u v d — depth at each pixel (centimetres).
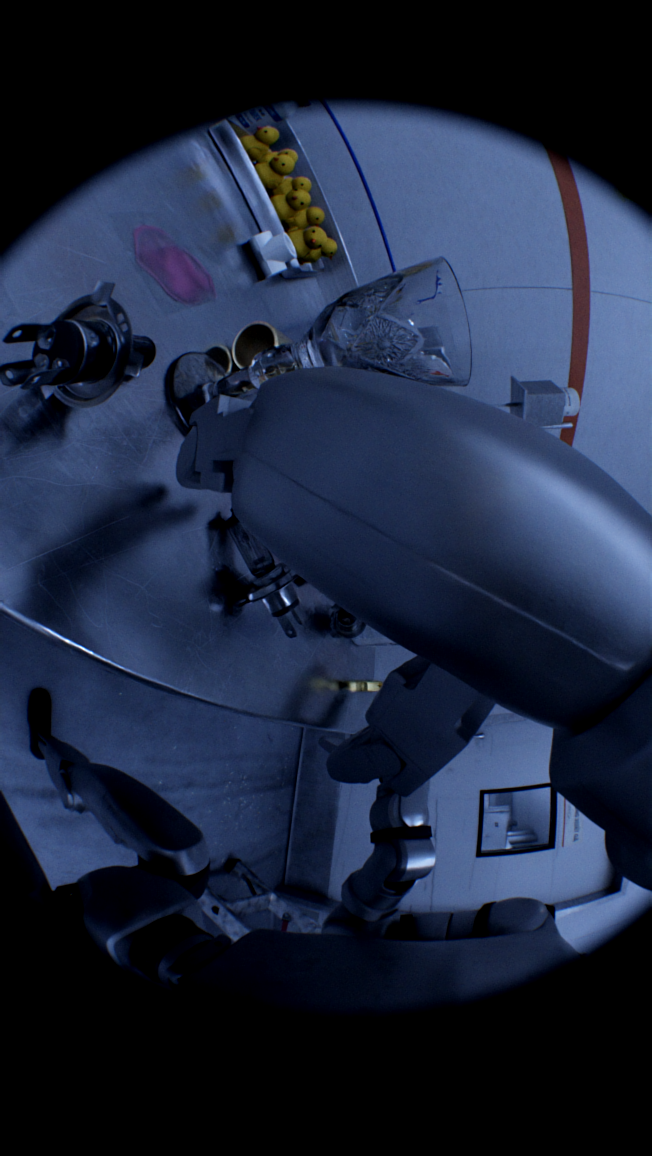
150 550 11.6
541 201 19.7
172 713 89.7
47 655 50.6
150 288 9.7
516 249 32.5
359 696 40.1
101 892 8.3
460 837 111.5
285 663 22.1
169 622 12.2
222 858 85.1
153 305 10.3
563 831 89.6
